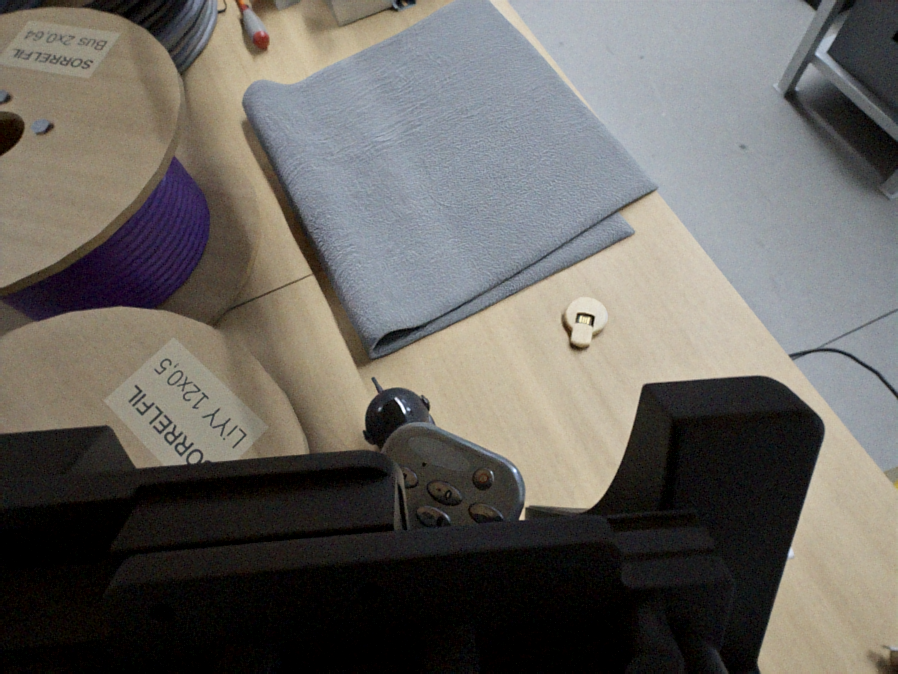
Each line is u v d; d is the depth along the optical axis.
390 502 0.062
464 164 0.636
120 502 0.063
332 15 0.775
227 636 0.057
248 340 0.577
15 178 0.460
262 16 0.787
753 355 0.523
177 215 0.558
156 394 0.368
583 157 0.623
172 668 0.059
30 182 0.457
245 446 0.348
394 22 0.758
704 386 0.078
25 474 0.069
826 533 0.457
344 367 0.555
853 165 1.524
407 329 0.559
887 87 1.426
